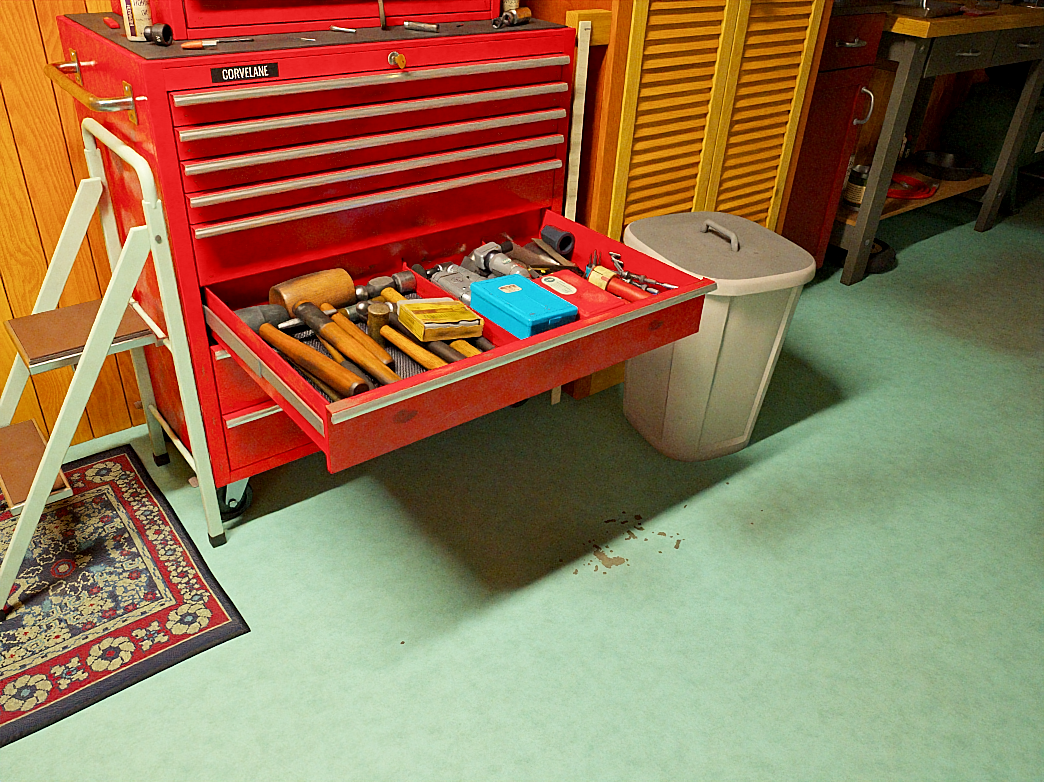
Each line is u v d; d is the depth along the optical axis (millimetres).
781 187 2357
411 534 1736
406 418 1219
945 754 1345
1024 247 3369
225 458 1593
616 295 1603
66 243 1534
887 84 3444
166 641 1458
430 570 1649
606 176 1900
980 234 3474
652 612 1582
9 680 1372
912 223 3547
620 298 1586
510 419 2120
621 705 1400
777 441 2092
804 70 2181
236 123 1305
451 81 1534
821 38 2172
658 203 2059
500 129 1653
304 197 1453
